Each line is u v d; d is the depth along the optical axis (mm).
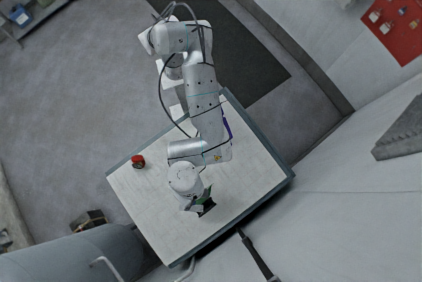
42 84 2437
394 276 266
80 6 2668
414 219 335
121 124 2336
